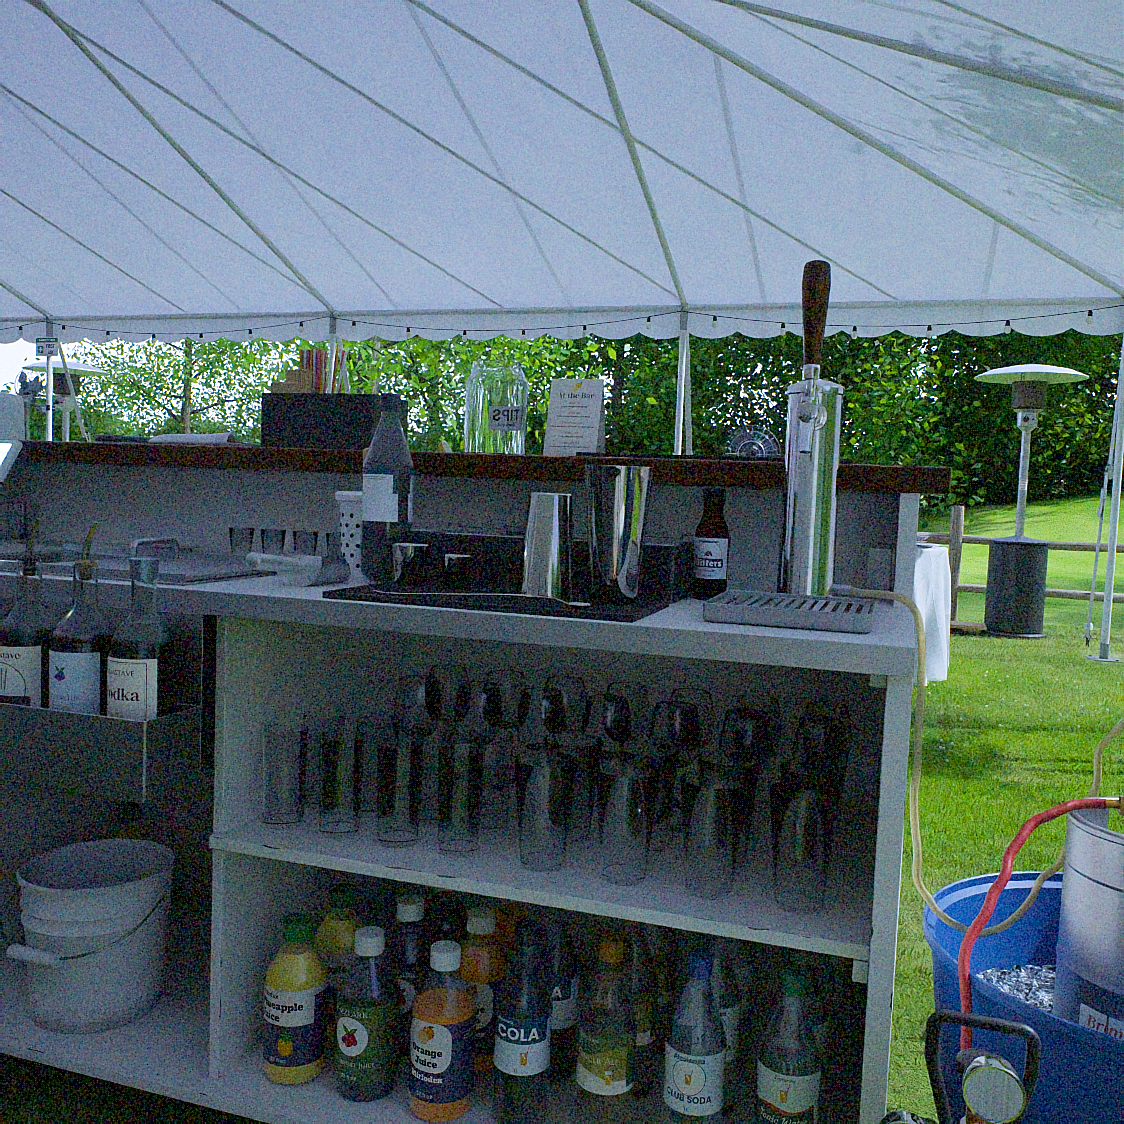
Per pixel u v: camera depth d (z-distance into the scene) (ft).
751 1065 5.314
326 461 6.003
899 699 3.739
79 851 5.905
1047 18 12.626
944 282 23.501
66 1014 5.332
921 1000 6.977
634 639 3.959
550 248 24.500
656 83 18.711
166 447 6.346
